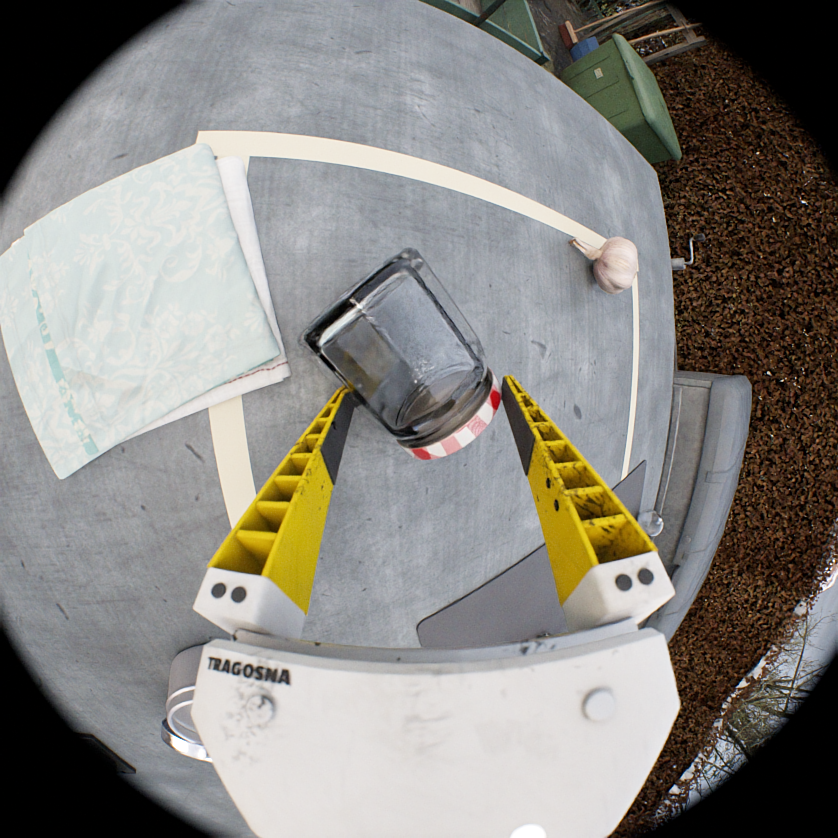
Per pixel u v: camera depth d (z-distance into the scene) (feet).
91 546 0.326
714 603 4.611
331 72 0.396
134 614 0.369
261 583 0.201
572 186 0.792
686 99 3.615
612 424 1.065
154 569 0.396
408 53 0.456
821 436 2.855
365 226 0.513
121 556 0.360
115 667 0.328
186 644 0.427
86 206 0.236
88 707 0.259
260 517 0.281
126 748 0.291
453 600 0.777
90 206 0.240
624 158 0.978
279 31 0.306
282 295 0.466
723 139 3.181
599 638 0.173
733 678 3.589
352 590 0.613
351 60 0.405
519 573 0.896
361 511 0.599
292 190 0.434
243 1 0.228
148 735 0.342
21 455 0.243
